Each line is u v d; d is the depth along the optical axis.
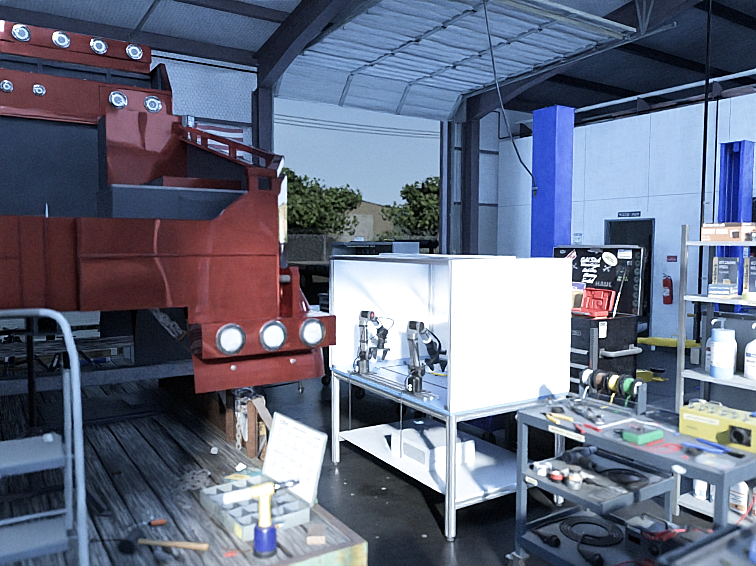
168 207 2.936
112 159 4.458
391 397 3.922
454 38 8.531
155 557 2.274
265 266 2.807
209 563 2.259
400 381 4.146
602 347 4.034
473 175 11.681
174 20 8.380
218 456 3.393
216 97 9.297
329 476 4.415
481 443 4.437
